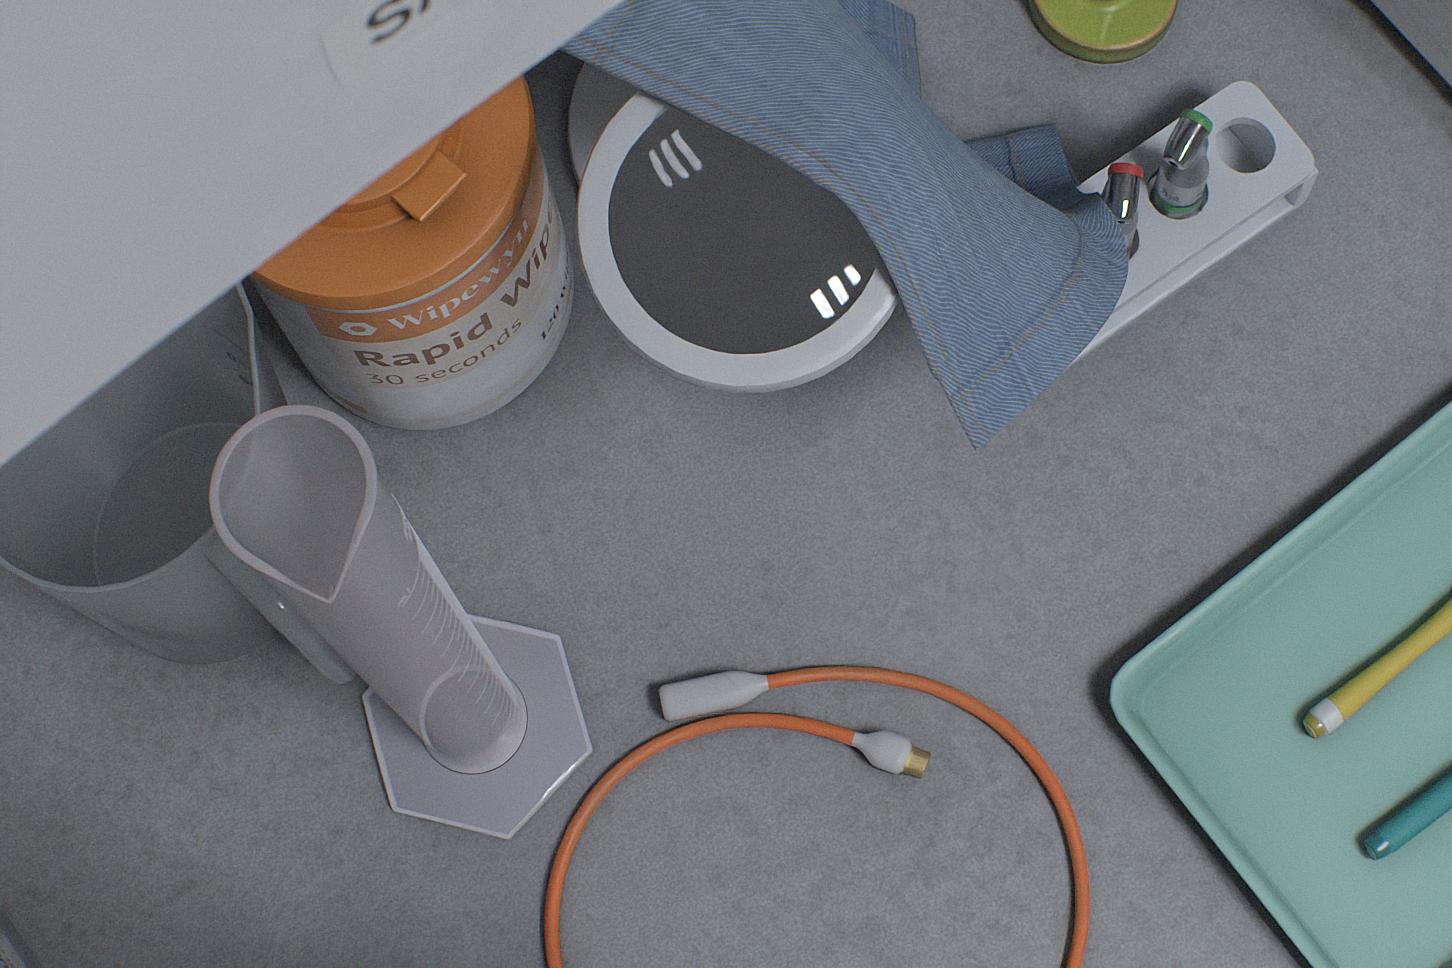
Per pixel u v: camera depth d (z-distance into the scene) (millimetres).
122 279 305
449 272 800
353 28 295
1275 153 938
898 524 935
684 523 936
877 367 953
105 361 320
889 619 925
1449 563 928
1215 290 962
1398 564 928
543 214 860
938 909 894
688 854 900
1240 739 909
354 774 909
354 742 912
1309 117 984
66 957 888
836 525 935
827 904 895
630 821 904
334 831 902
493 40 323
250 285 965
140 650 922
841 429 946
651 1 754
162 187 294
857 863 899
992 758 910
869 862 899
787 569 931
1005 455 943
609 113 967
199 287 322
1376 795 903
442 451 945
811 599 927
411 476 942
